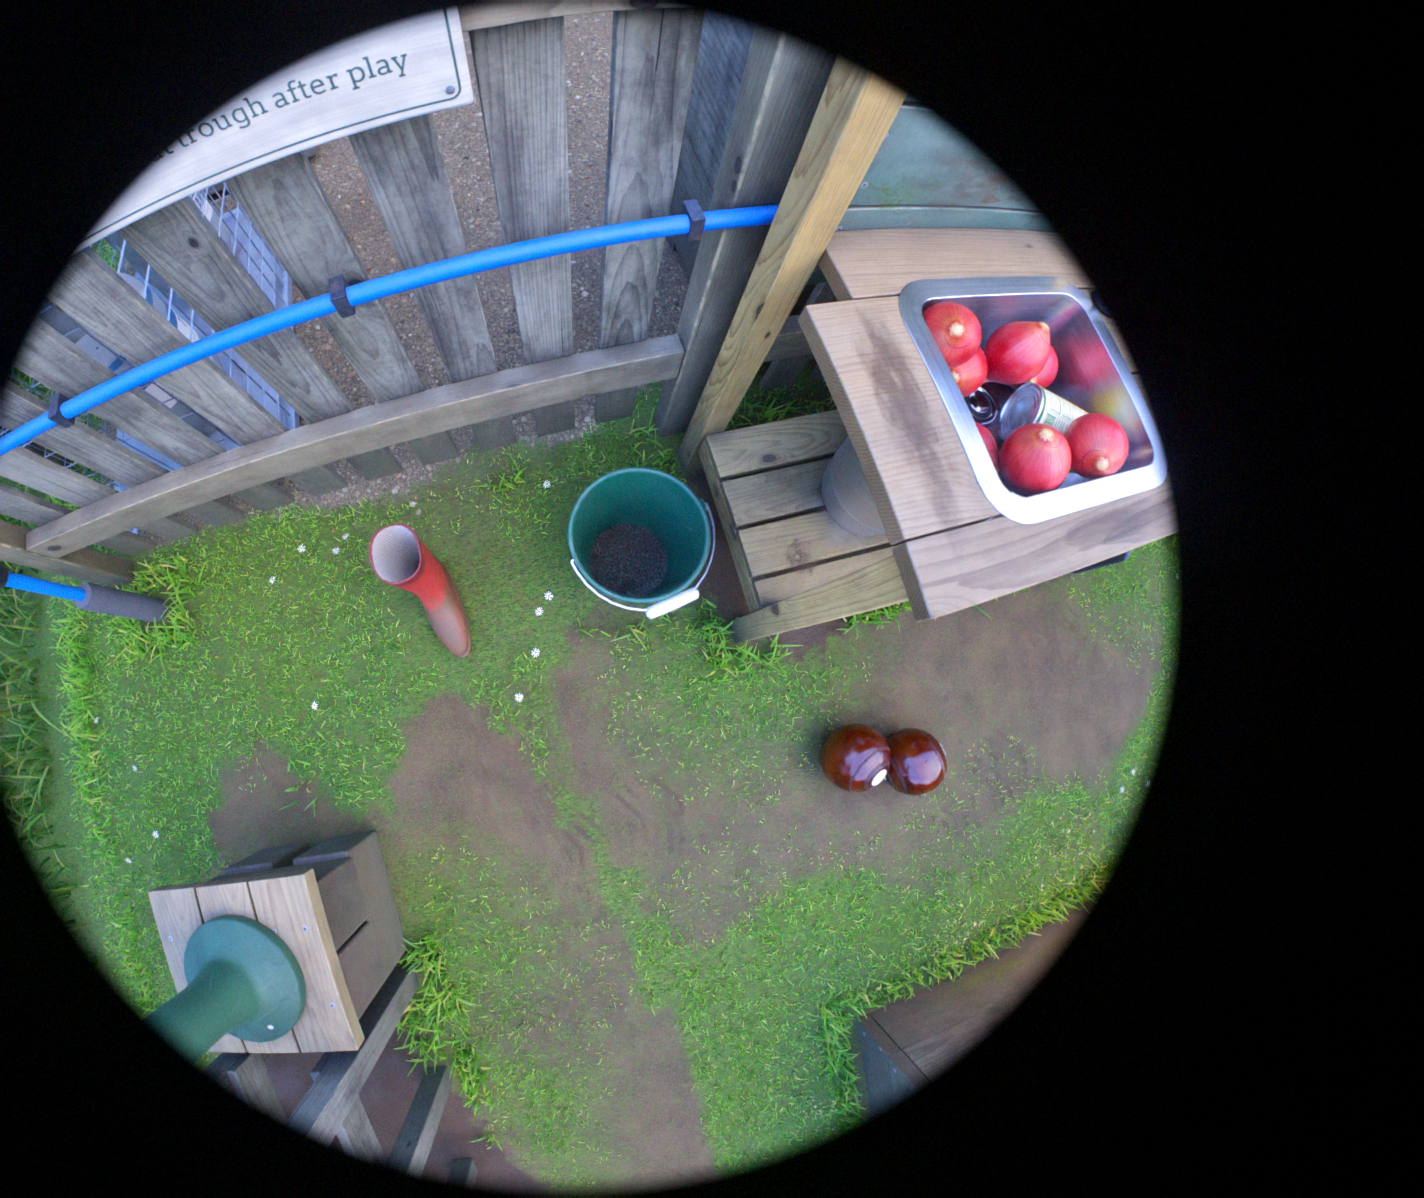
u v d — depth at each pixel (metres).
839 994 0.839
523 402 0.787
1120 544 0.395
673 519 0.898
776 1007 0.840
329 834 0.914
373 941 0.744
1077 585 0.967
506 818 0.916
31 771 0.896
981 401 0.531
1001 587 0.391
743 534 0.827
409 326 1.098
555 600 0.984
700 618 0.972
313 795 0.927
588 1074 0.824
